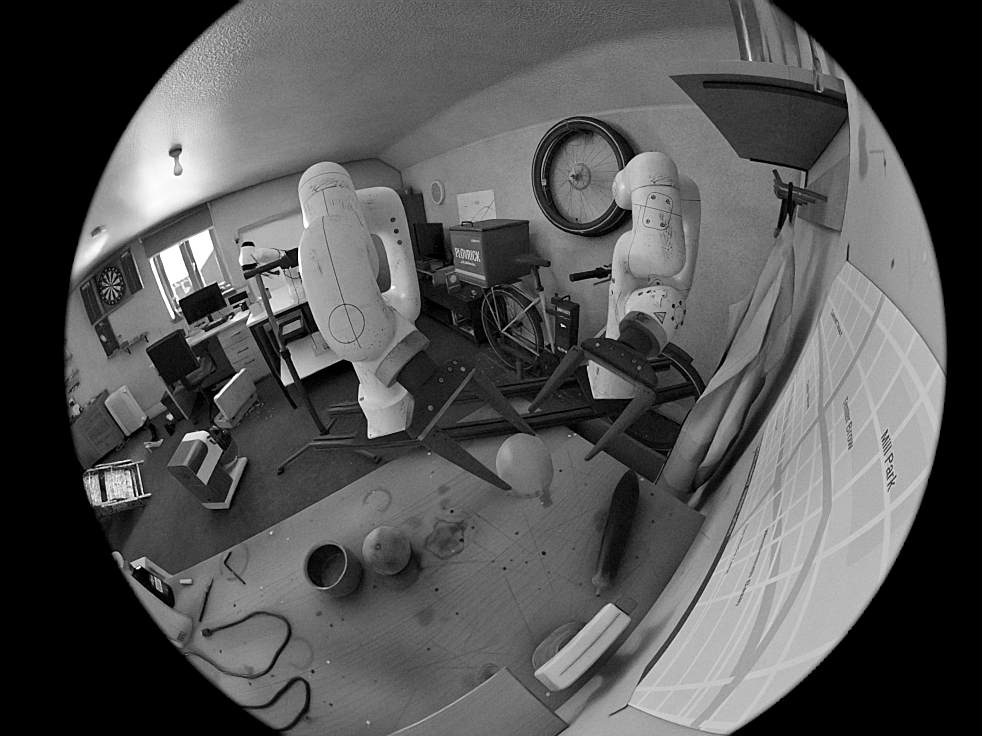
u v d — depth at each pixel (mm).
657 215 339
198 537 926
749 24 119
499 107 1429
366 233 300
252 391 2054
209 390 2315
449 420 1858
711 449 435
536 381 713
